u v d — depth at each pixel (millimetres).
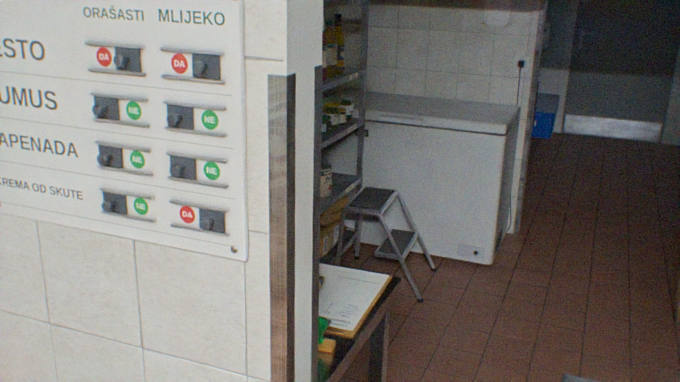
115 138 1022
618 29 6682
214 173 973
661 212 4876
